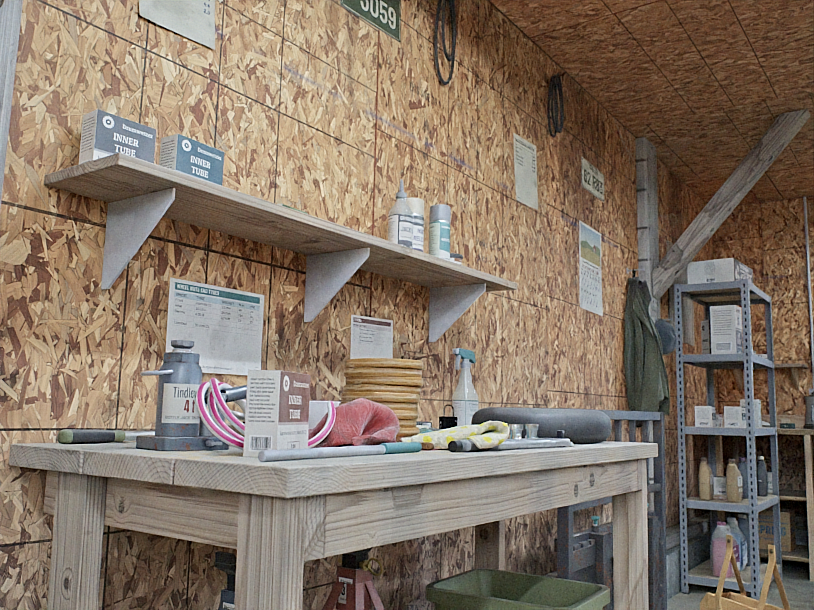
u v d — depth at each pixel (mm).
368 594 1534
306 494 963
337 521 1048
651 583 3305
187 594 1629
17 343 1361
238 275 1807
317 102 2083
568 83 3585
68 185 1412
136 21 1612
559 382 3285
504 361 2881
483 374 2743
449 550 2487
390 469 1112
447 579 2088
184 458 1059
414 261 2052
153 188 1420
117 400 1520
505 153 2997
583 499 1755
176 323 1645
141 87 1613
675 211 4965
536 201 3196
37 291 1397
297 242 1852
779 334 5422
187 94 1714
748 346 4088
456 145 2687
